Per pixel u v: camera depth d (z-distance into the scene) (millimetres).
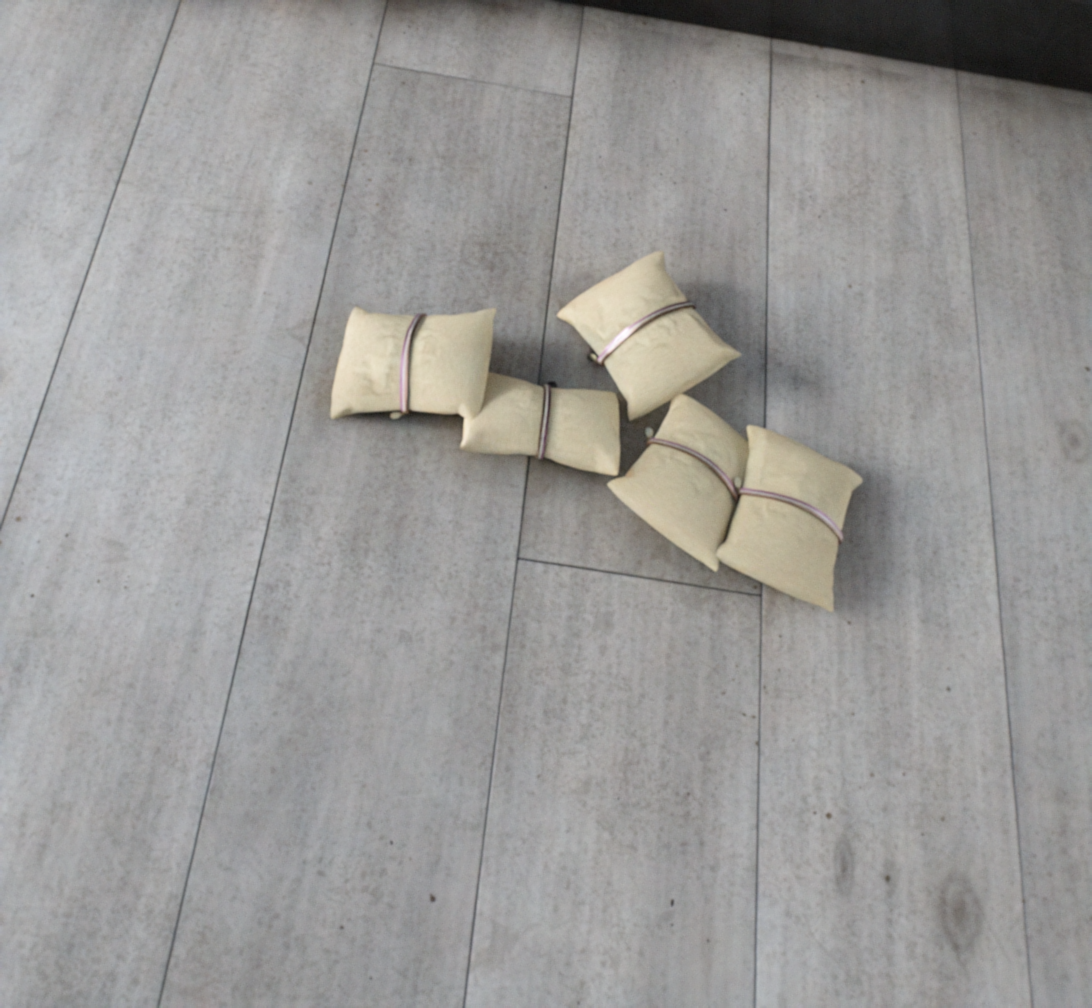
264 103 1006
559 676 808
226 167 972
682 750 794
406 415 886
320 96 1017
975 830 791
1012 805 801
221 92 1007
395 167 991
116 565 810
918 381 950
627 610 835
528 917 737
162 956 705
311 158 985
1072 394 960
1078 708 838
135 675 778
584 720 796
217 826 741
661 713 804
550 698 801
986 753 816
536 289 950
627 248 978
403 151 999
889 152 1058
